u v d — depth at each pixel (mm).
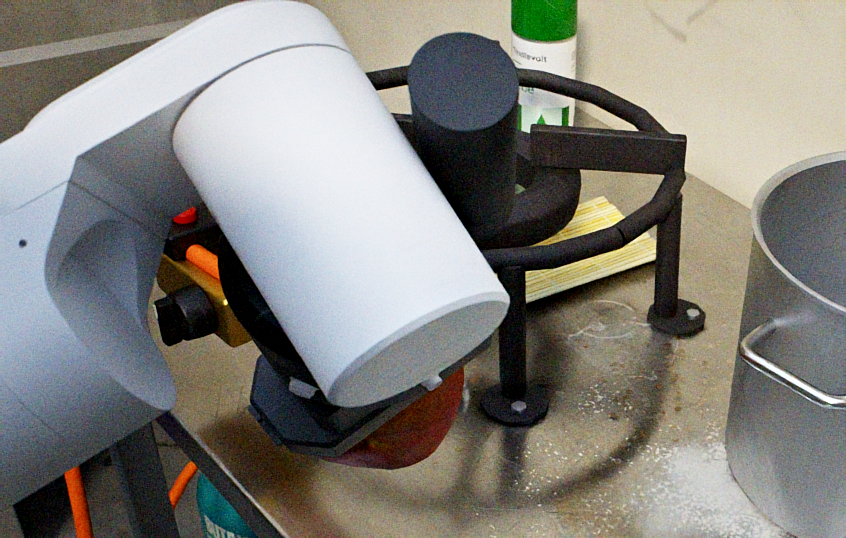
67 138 344
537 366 934
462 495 809
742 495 842
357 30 1642
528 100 1169
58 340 337
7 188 341
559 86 1068
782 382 692
